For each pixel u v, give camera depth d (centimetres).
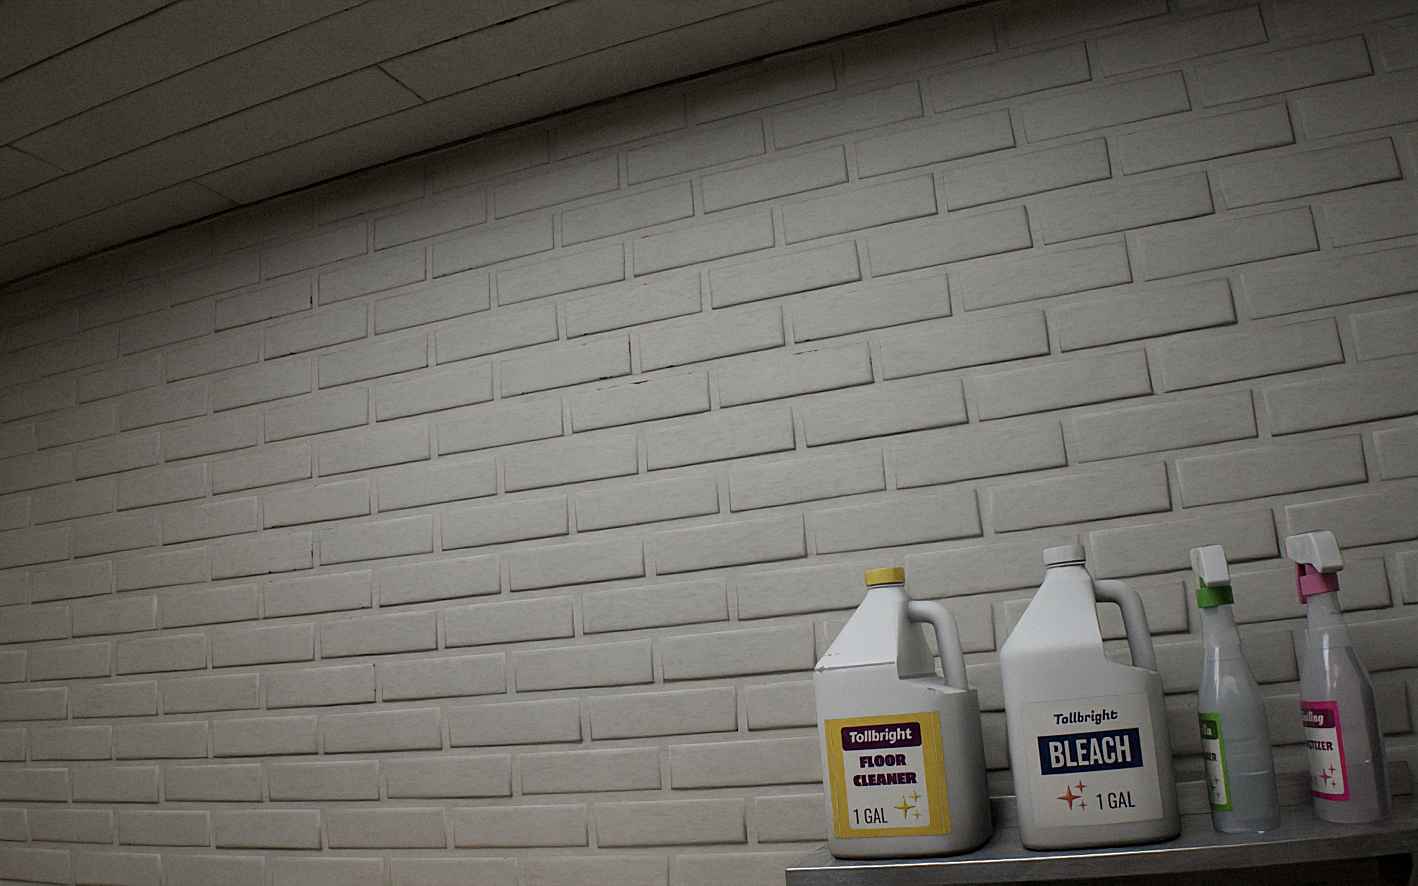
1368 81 124.7
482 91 155.3
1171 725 120.3
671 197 154.1
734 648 139.4
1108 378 129.4
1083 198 134.3
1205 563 106.8
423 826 150.4
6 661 185.3
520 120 164.3
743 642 139.2
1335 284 122.2
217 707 166.7
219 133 158.6
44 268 198.2
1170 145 131.4
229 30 134.4
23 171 162.2
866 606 119.4
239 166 169.1
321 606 162.7
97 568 180.6
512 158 164.8
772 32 147.0
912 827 108.6
